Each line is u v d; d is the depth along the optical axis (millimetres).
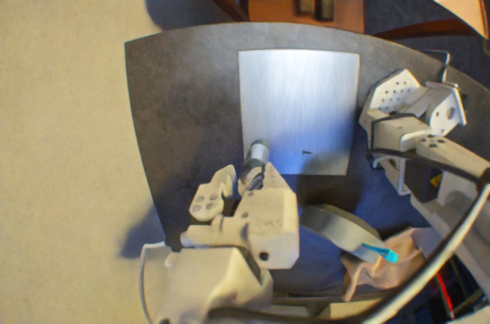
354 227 181
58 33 97
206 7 425
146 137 270
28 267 84
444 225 75
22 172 94
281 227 94
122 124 239
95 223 196
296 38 178
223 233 106
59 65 116
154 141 271
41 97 105
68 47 118
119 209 245
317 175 256
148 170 301
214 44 194
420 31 245
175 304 58
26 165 98
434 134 97
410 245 273
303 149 241
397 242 290
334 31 166
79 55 137
